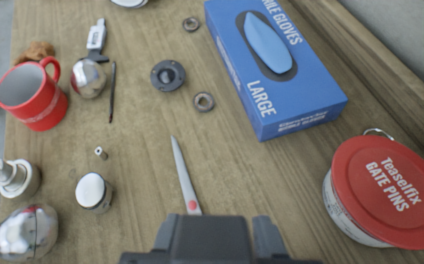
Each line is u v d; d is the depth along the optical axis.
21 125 0.530
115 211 0.417
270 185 0.405
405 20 0.404
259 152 0.434
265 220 0.182
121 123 0.500
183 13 0.638
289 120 0.404
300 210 0.382
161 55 0.577
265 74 0.444
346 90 0.471
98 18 0.673
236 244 0.118
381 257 0.341
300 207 0.384
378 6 0.441
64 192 0.445
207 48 0.569
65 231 0.412
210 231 0.128
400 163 0.320
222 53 0.524
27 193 0.436
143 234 0.394
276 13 0.515
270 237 0.165
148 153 0.461
